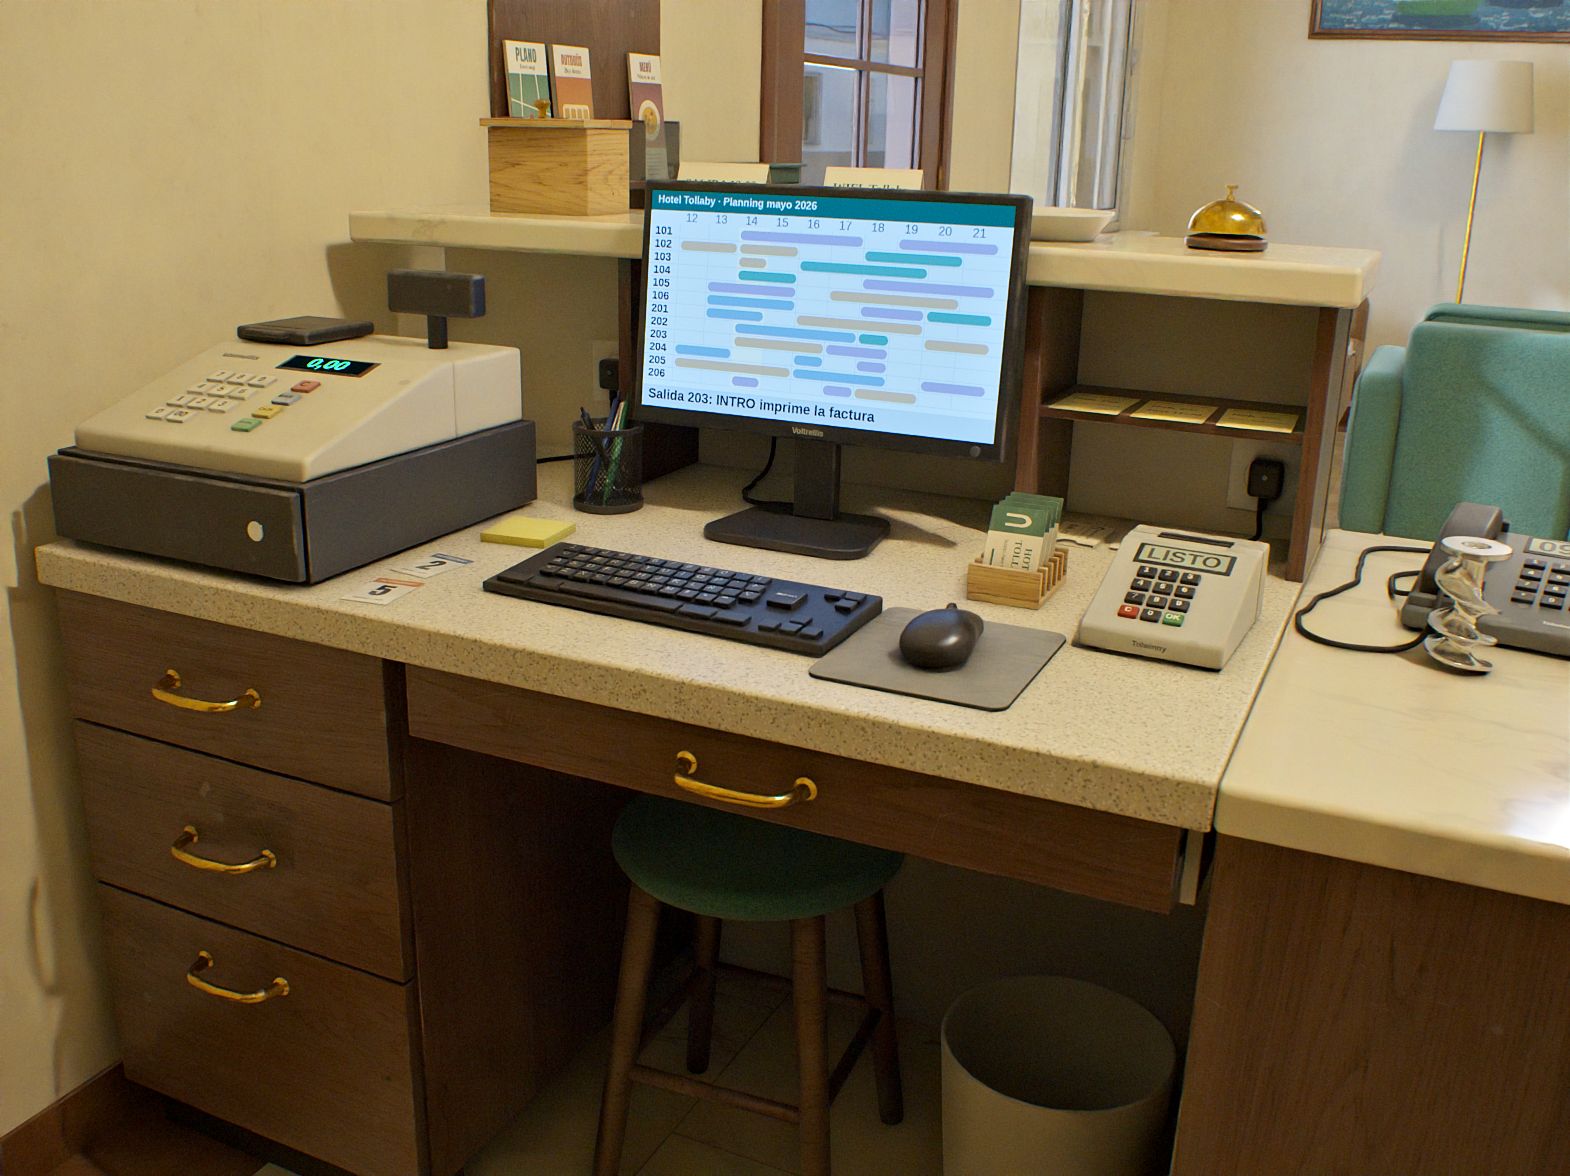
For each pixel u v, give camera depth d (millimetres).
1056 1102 1662
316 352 1580
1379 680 1204
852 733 1120
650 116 2497
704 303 1596
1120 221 6154
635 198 2526
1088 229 1547
